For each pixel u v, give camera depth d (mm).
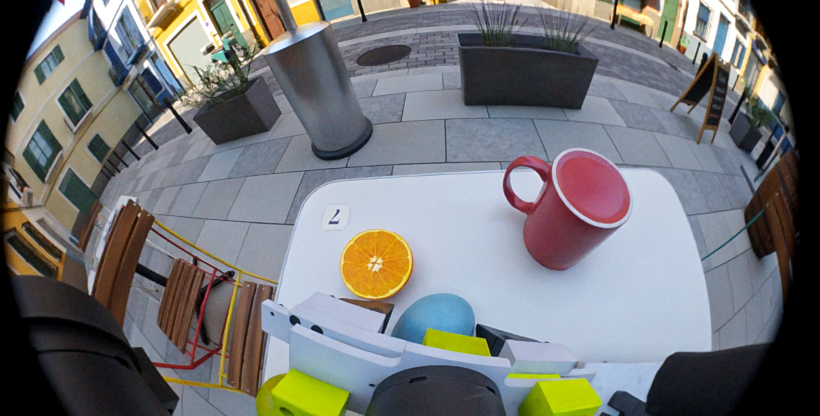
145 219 317
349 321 103
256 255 1166
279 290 246
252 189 1498
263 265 1120
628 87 1473
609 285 173
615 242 196
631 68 1706
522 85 1329
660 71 1667
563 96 1313
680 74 1627
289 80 1012
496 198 264
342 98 1216
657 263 161
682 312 112
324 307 109
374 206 290
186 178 1926
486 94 1450
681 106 1207
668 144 1011
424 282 226
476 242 239
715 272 426
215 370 774
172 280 618
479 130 1389
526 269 210
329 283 242
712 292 386
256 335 466
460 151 1315
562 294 186
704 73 568
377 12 4472
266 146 1781
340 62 1107
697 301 105
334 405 68
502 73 1286
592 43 2167
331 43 993
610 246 196
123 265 238
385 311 136
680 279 135
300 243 279
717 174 691
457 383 62
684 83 1465
